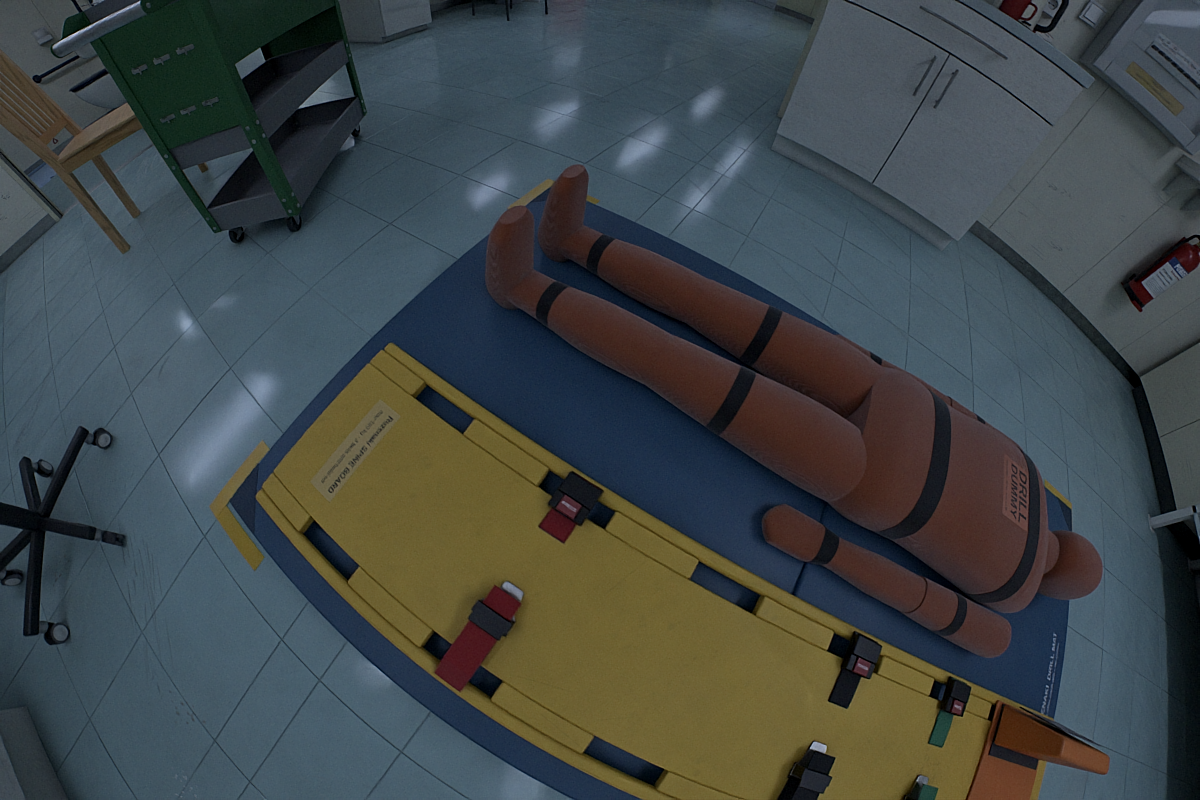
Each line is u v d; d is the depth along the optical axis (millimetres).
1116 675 487
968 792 362
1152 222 744
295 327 797
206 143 612
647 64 1844
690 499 681
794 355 708
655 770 453
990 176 919
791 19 4332
